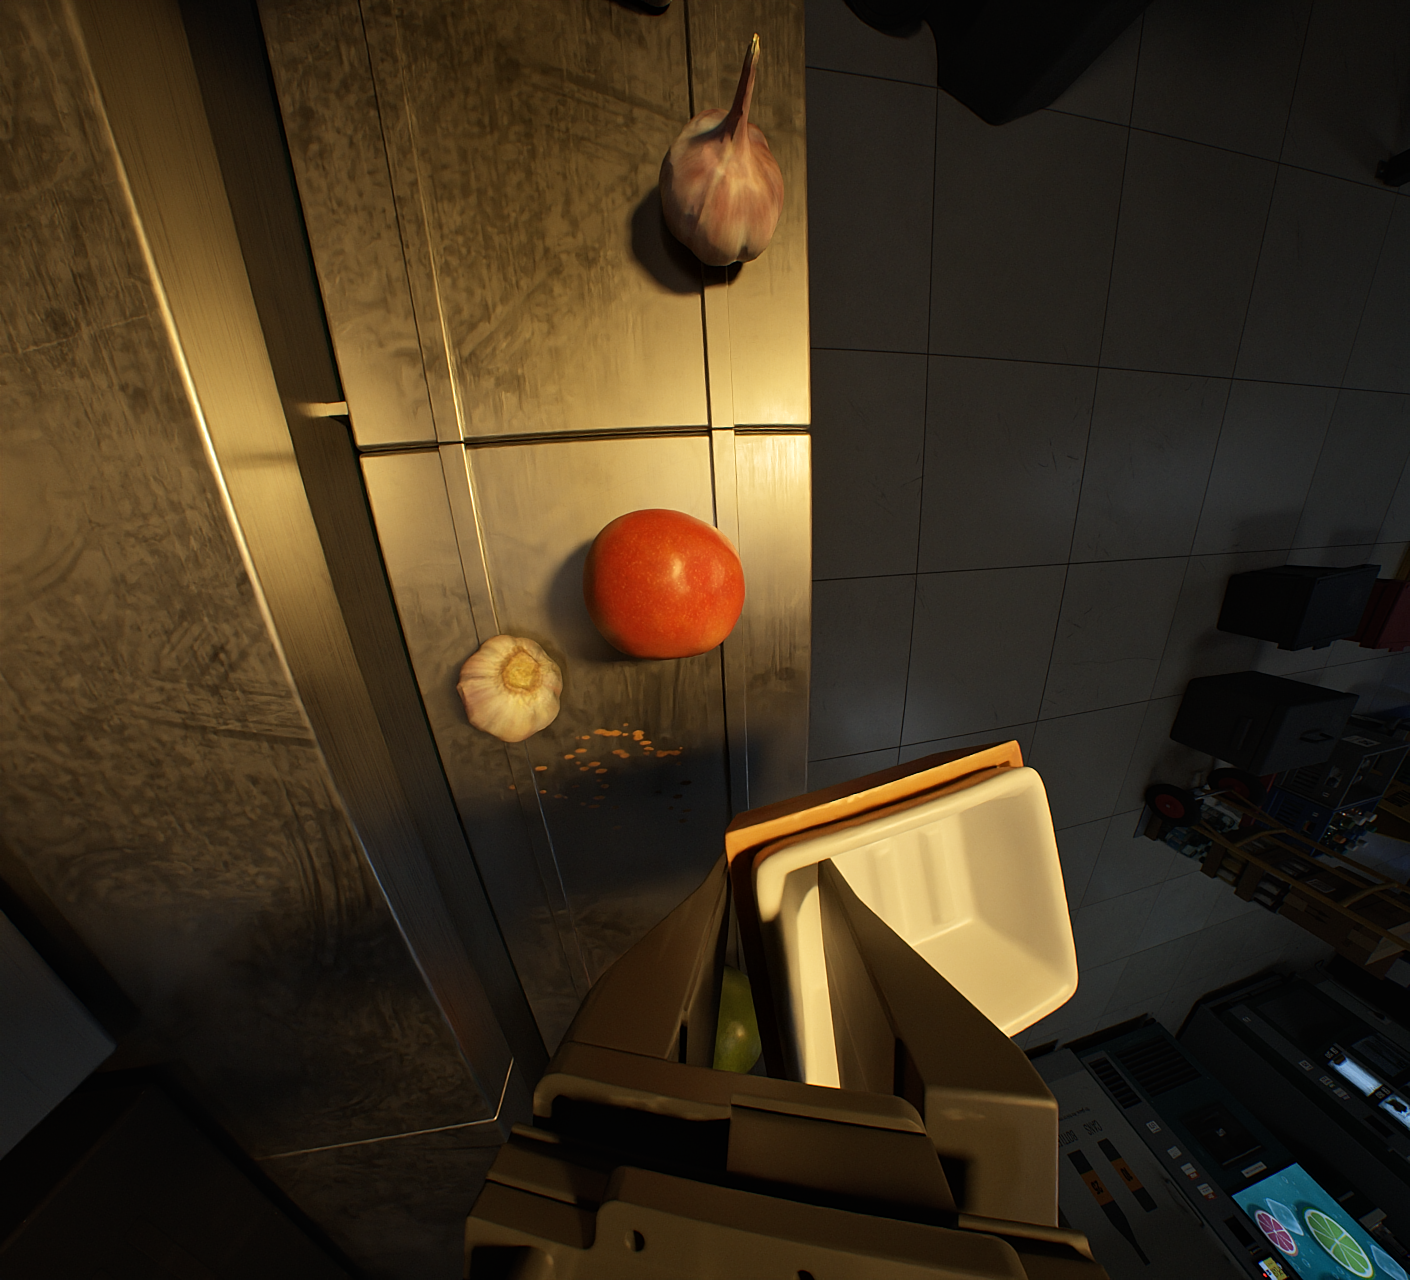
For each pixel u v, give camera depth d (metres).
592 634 0.224
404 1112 0.240
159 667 0.144
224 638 0.145
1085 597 1.300
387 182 0.153
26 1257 0.137
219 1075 0.207
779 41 0.159
